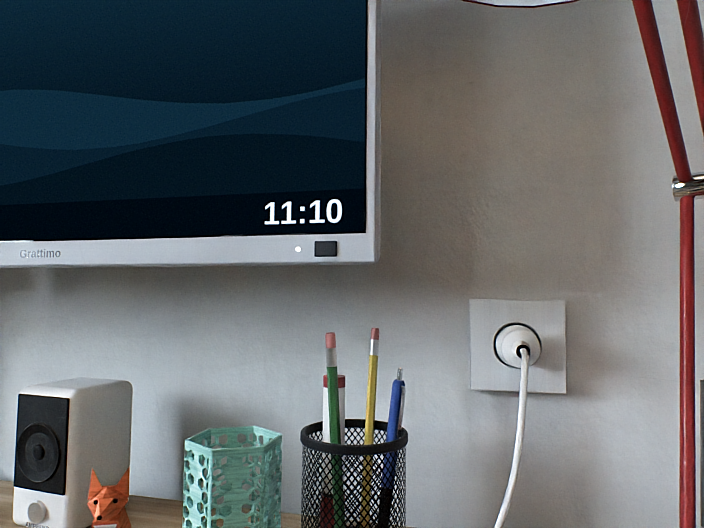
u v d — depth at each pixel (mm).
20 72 421
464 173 480
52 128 410
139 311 554
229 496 345
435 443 469
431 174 487
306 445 366
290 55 363
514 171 469
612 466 433
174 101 384
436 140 488
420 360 478
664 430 426
